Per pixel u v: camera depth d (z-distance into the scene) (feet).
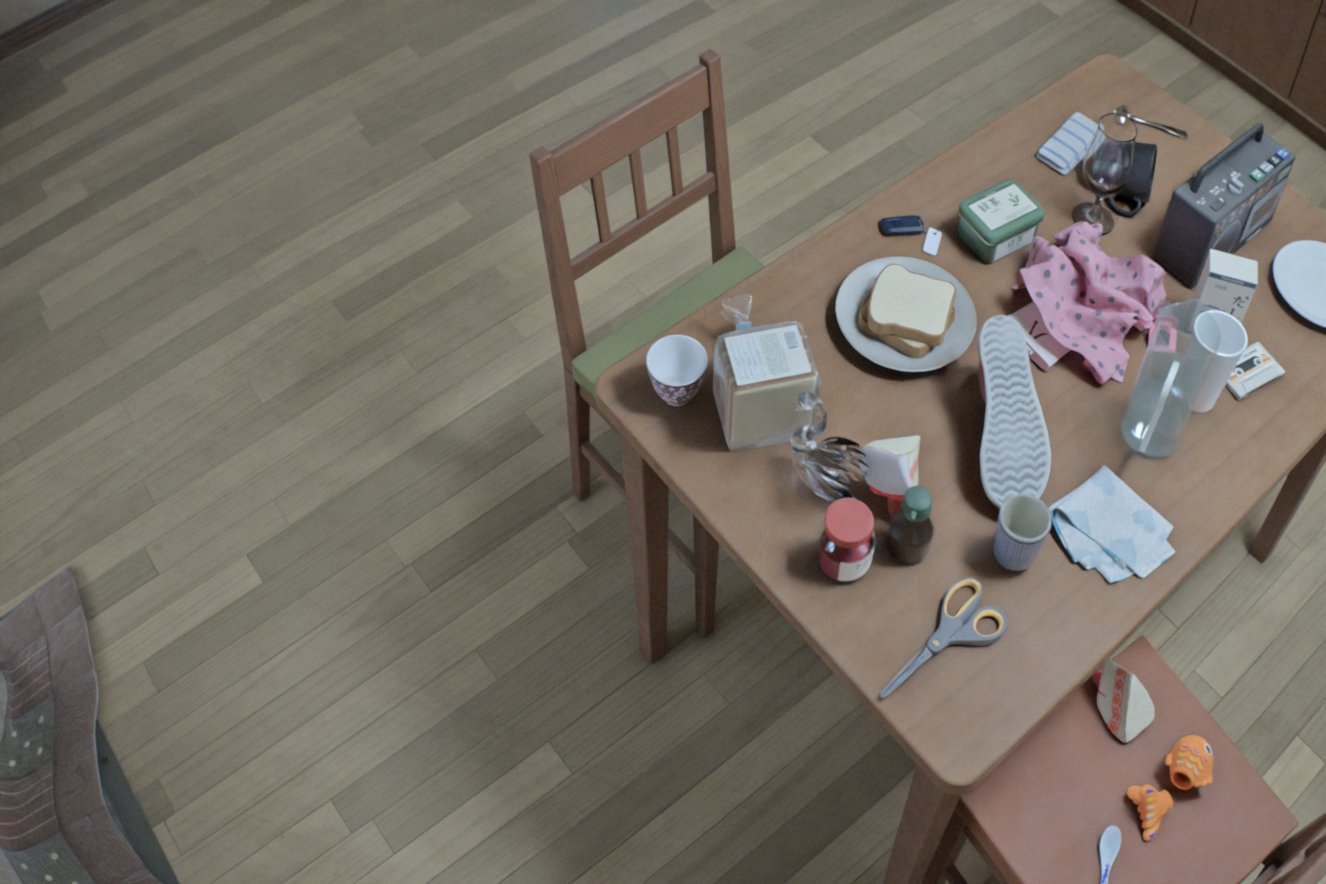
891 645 5.281
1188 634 7.871
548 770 7.419
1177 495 5.694
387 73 11.159
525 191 10.237
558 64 11.182
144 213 10.185
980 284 6.452
